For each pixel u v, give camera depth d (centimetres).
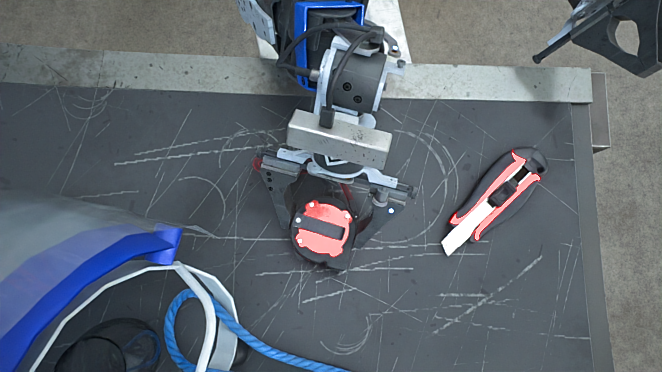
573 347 57.2
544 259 58.6
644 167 162.7
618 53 51.0
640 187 161.5
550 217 59.4
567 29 55.6
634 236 158.7
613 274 156.2
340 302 55.9
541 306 57.7
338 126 39.3
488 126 60.7
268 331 54.8
